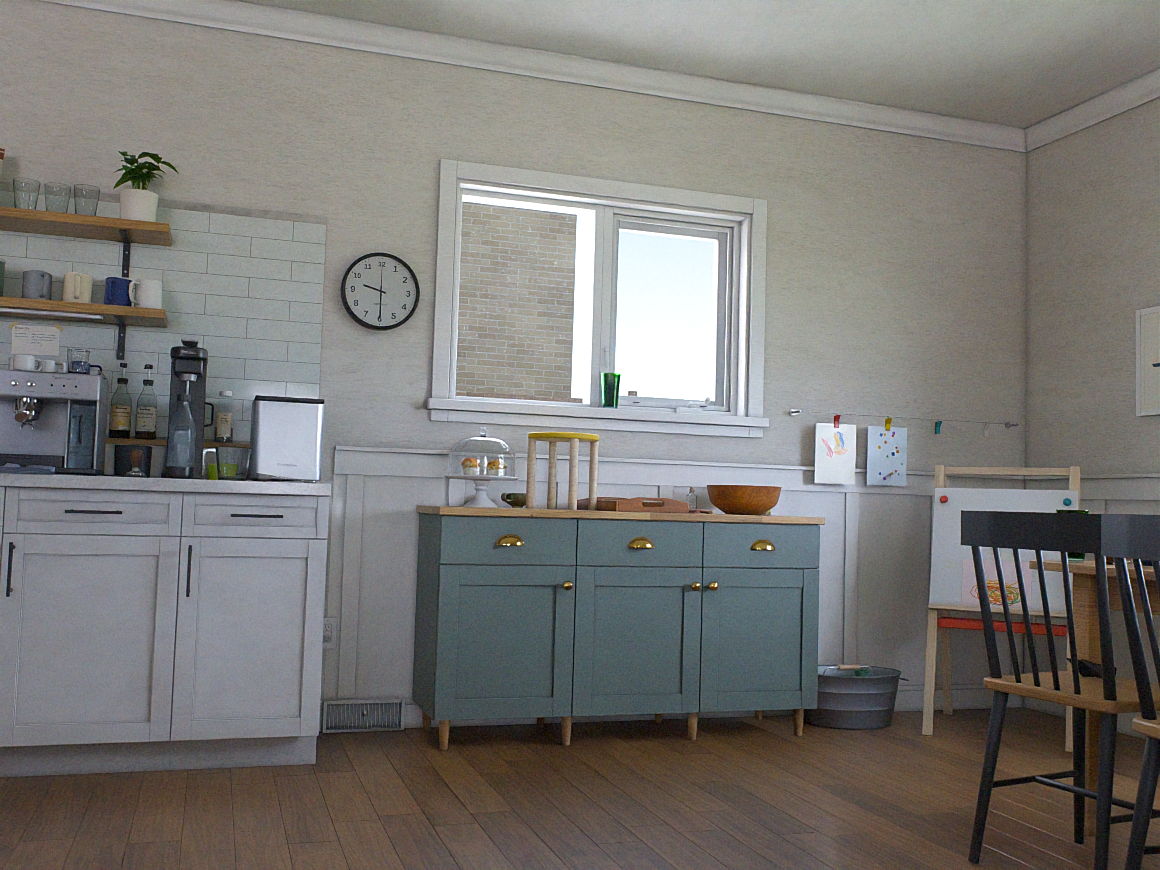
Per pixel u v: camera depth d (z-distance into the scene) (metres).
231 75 4.150
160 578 3.422
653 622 4.087
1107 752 2.520
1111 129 4.774
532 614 3.945
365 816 3.033
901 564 4.946
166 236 3.885
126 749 3.435
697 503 4.652
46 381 3.479
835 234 4.928
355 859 2.671
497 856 2.726
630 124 4.646
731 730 4.359
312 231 4.205
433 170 4.373
